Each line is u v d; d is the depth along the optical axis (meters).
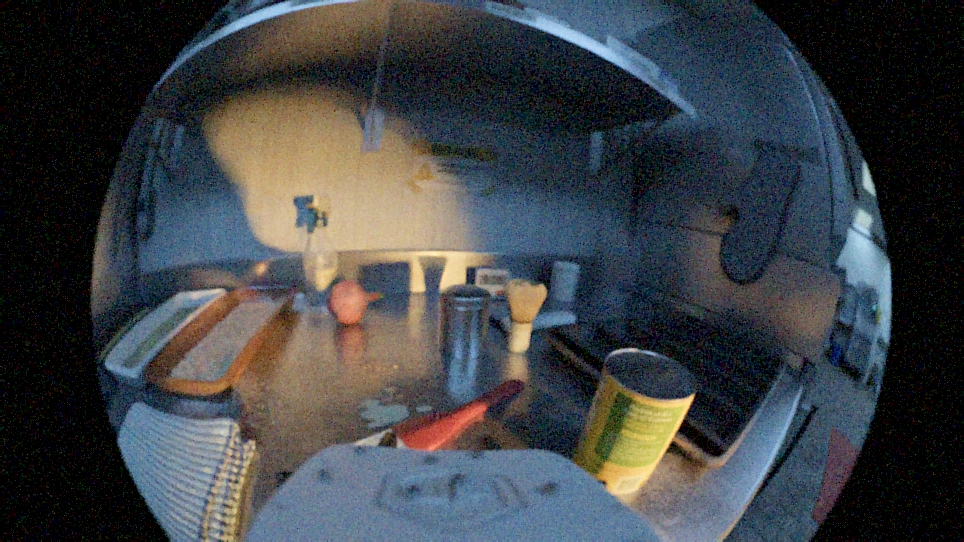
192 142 0.310
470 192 0.659
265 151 0.436
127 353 0.137
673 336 0.469
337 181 0.536
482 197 0.674
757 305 0.458
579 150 0.723
